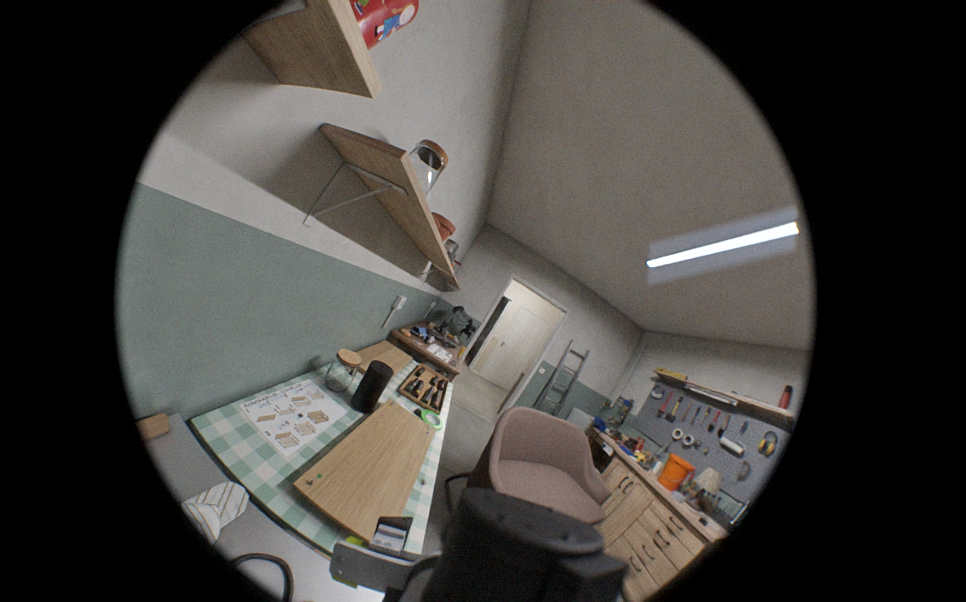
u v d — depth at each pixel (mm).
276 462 317
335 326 760
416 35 271
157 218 111
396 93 366
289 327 504
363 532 270
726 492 670
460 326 2838
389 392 925
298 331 552
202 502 120
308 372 685
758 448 623
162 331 161
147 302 127
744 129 302
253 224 273
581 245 1991
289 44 95
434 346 1821
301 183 323
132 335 107
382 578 70
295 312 503
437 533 872
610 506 1235
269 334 436
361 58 116
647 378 2290
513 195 1904
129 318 100
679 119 494
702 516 600
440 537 852
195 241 182
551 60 604
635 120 646
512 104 963
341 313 757
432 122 558
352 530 263
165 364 172
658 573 487
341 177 404
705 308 1354
